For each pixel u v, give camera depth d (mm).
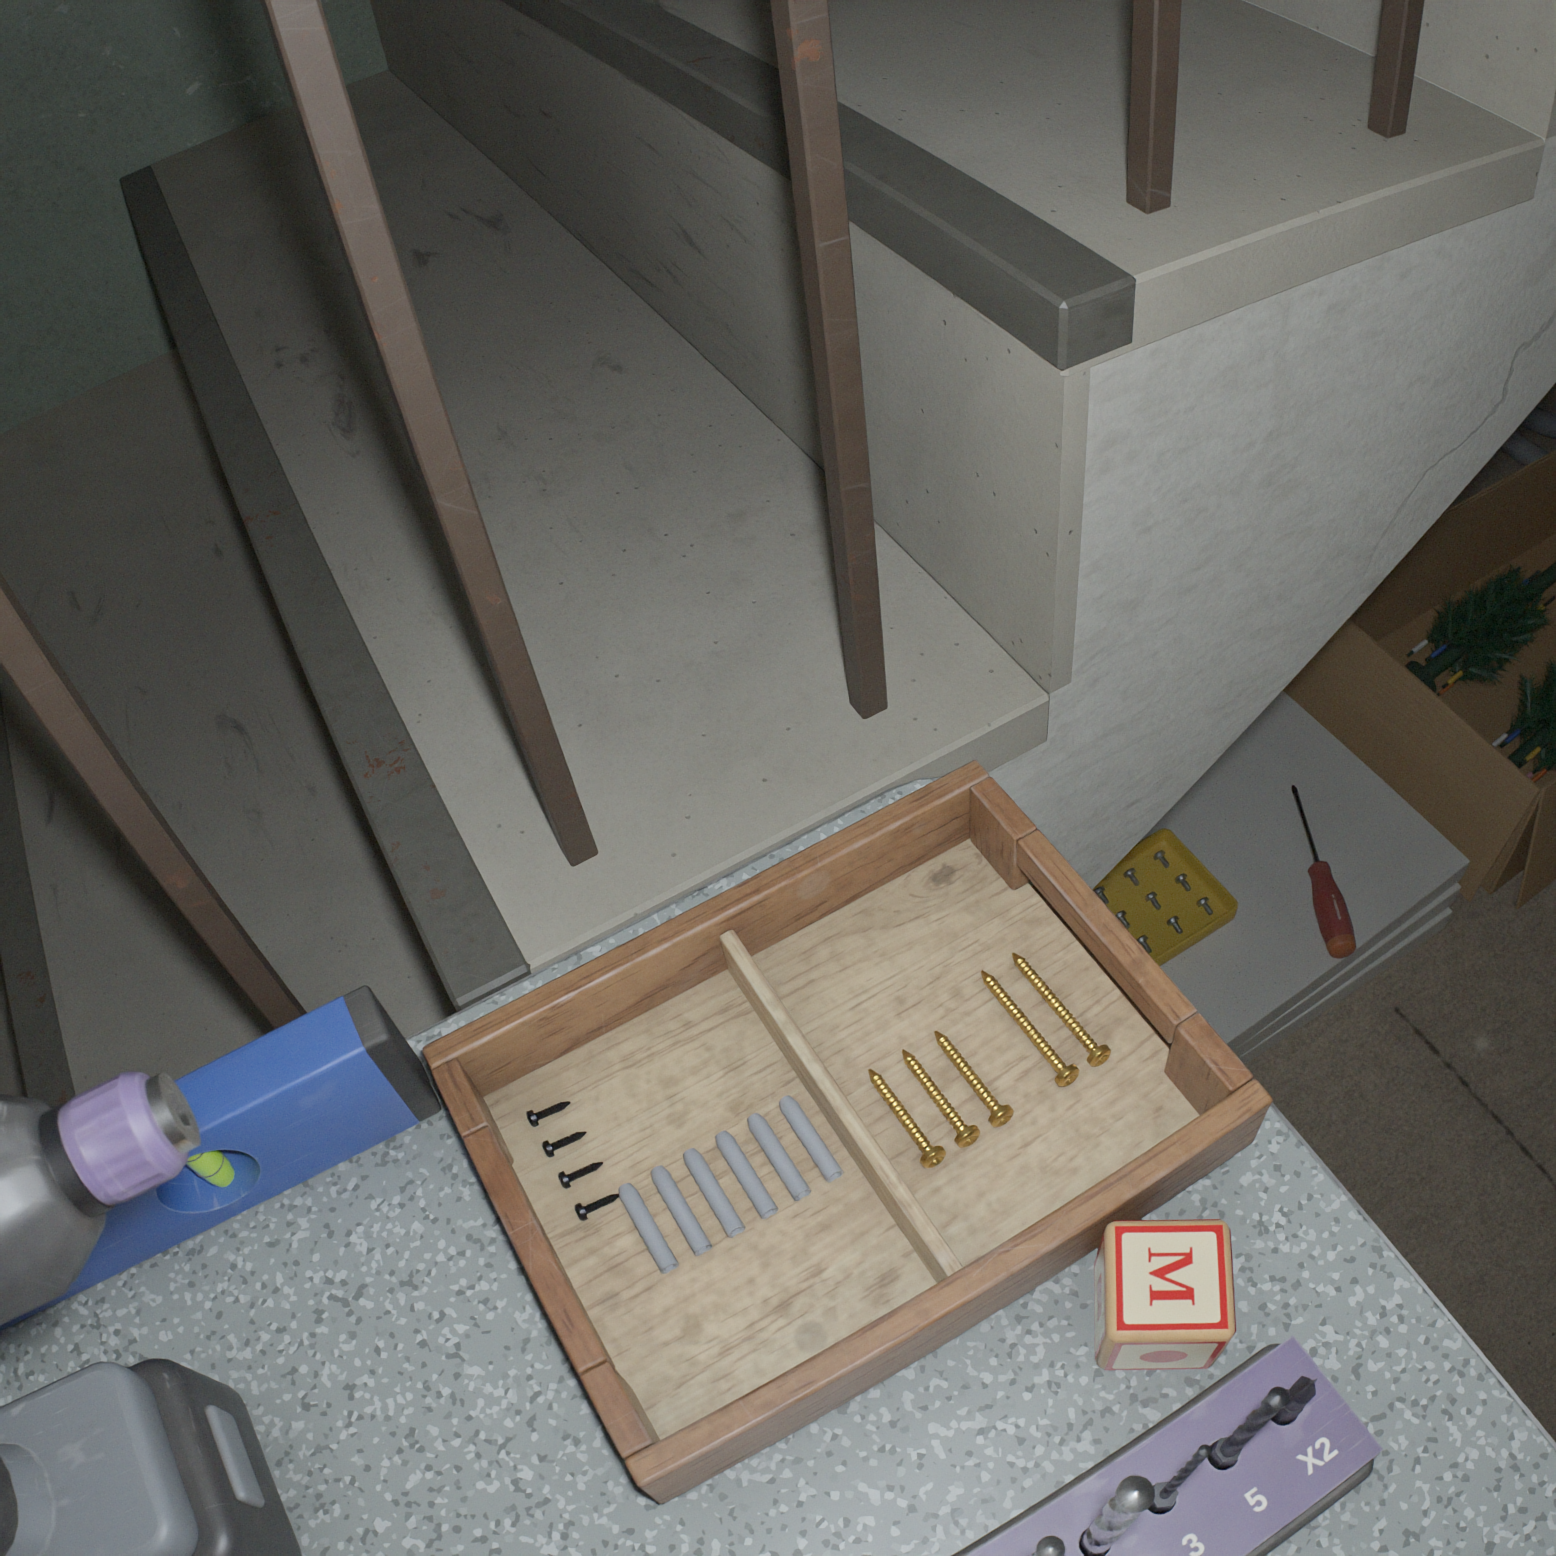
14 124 961
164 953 736
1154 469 486
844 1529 331
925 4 591
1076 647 536
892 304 509
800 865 427
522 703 447
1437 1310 346
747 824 521
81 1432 301
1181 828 1273
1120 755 613
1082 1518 305
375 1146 418
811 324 413
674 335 745
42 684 345
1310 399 506
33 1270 202
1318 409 514
